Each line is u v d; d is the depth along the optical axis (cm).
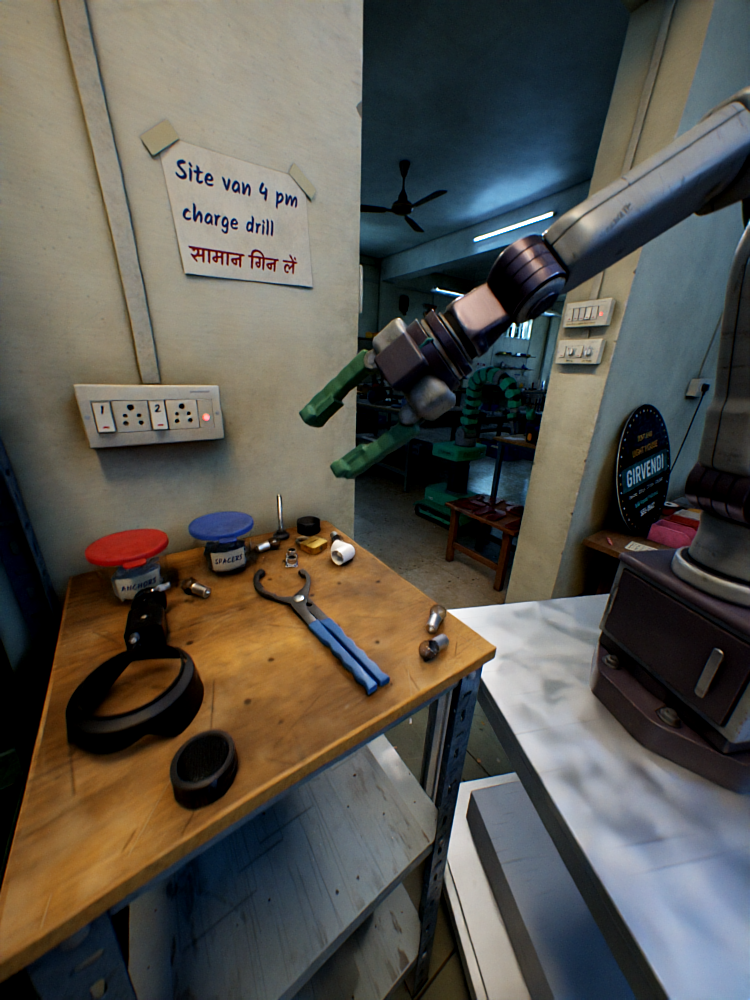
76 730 30.0
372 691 38.2
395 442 34.1
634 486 160.9
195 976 45.4
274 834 57.8
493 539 244.4
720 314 176.8
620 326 129.1
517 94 267.4
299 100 55.5
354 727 34.6
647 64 114.1
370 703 37.2
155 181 49.2
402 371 29.5
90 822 27.2
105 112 44.6
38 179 43.9
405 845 57.1
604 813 41.2
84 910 23.5
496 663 61.4
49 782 29.6
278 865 54.4
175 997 44.1
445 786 52.9
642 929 33.4
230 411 63.8
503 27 220.3
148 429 54.3
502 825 79.7
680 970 31.5
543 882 71.7
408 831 58.8
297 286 63.4
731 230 152.9
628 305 127.6
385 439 34.4
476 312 29.5
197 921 49.4
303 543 66.9
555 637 68.1
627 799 42.7
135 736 30.5
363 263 641.5
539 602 78.4
